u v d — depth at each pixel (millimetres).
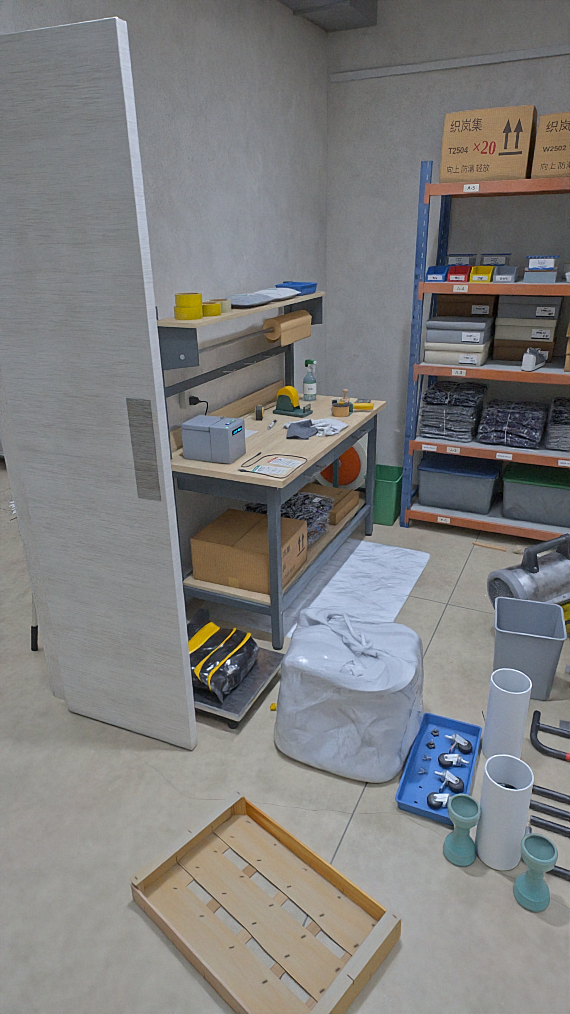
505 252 3577
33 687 2593
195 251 2752
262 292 3011
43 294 1770
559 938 1659
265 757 2228
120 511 1961
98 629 2207
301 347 3881
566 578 2712
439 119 3479
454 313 3573
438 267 3449
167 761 2220
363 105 3610
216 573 2857
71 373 1835
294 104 3340
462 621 2967
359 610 3064
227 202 2916
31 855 1901
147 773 2173
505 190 3016
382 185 3719
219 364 3066
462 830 1810
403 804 1999
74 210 1635
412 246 3771
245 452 2723
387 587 3254
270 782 2128
